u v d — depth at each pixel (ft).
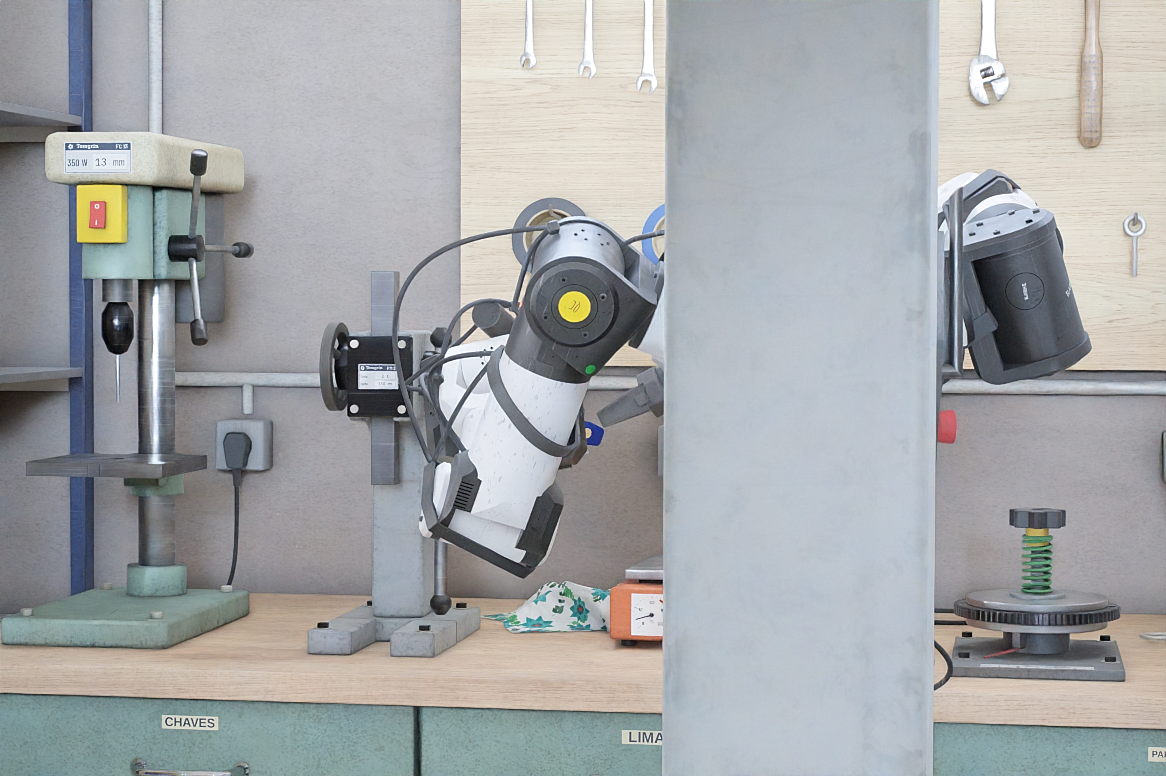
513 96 11.998
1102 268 11.571
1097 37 11.428
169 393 11.299
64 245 12.524
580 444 9.688
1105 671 9.660
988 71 11.500
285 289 12.343
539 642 10.681
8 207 12.566
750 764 0.954
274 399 12.372
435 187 12.201
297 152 12.309
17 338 12.582
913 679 0.943
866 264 0.940
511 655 10.296
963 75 11.645
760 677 0.952
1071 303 8.246
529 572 8.598
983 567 11.828
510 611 11.716
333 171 12.282
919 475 0.941
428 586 10.767
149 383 11.266
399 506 10.678
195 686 9.905
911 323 0.938
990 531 11.817
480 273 12.055
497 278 12.042
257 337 12.375
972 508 11.827
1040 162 11.600
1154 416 11.674
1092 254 11.576
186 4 12.376
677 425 0.954
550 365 8.126
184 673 9.911
